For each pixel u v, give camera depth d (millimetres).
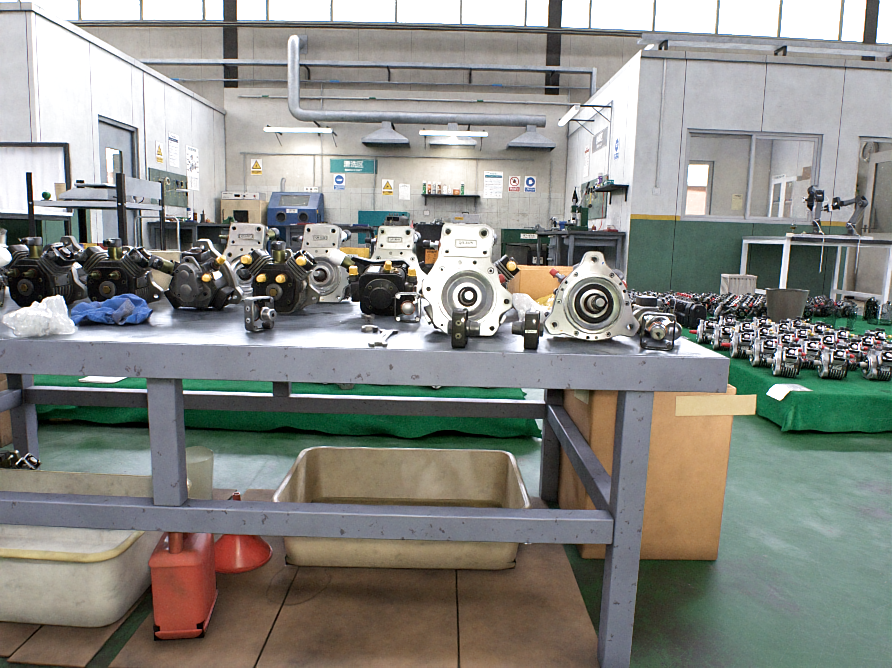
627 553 976
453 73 11278
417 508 996
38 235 6287
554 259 8676
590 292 1016
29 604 1066
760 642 1099
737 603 1222
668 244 7492
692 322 4095
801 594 1255
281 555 1359
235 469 1864
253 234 1490
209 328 1072
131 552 1116
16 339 922
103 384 2230
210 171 10822
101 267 1239
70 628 1075
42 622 1075
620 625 996
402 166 11538
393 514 973
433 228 8386
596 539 977
